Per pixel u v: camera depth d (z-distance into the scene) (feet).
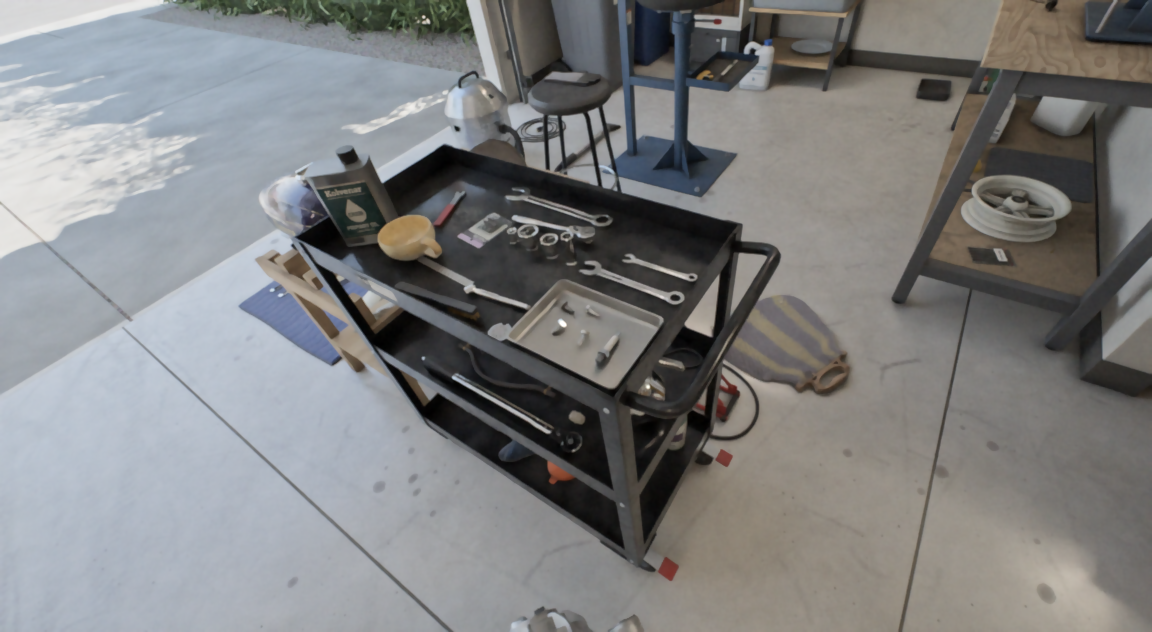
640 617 3.773
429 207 3.462
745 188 7.741
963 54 9.485
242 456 5.175
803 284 6.118
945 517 4.053
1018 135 6.832
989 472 4.273
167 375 6.132
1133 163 5.605
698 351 3.619
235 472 5.046
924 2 9.304
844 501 4.226
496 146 5.422
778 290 6.089
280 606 4.093
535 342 2.442
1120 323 4.527
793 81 10.381
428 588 4.075
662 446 2.977
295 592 4.159
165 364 6.275
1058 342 4.974
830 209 7.137
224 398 5.769
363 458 5.009
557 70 11.040
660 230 3.000
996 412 4.659
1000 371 4.966
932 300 5.720
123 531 4.712
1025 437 4.459
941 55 9.684
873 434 4.629
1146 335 4.240
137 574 4.405
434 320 2.579
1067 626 3.469
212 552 4.478
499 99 8.243
